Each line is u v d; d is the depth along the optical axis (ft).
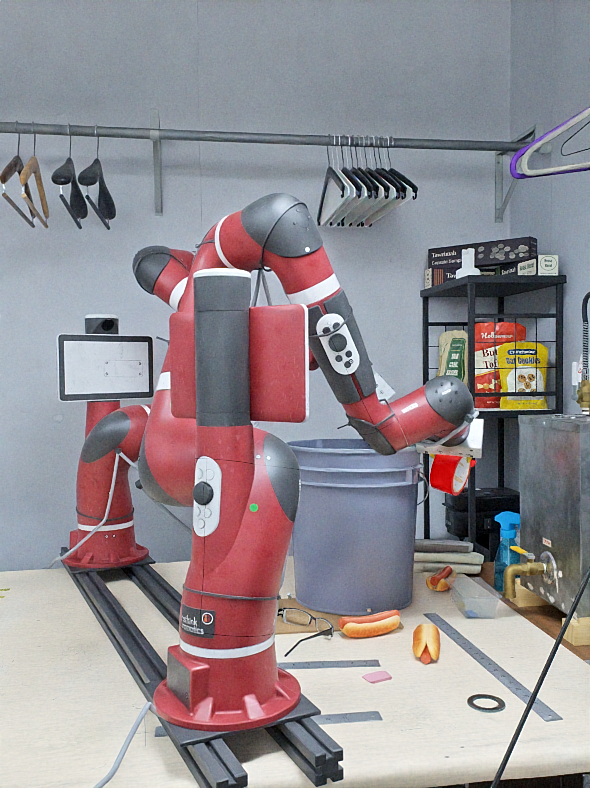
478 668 4.237
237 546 3.364
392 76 7.954
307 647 4.568
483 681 4.065
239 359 3.399
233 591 3.333
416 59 7.988
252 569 3.358
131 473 7.671
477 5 8.071
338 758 3.093
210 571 3.356
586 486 4.654
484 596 5.537
